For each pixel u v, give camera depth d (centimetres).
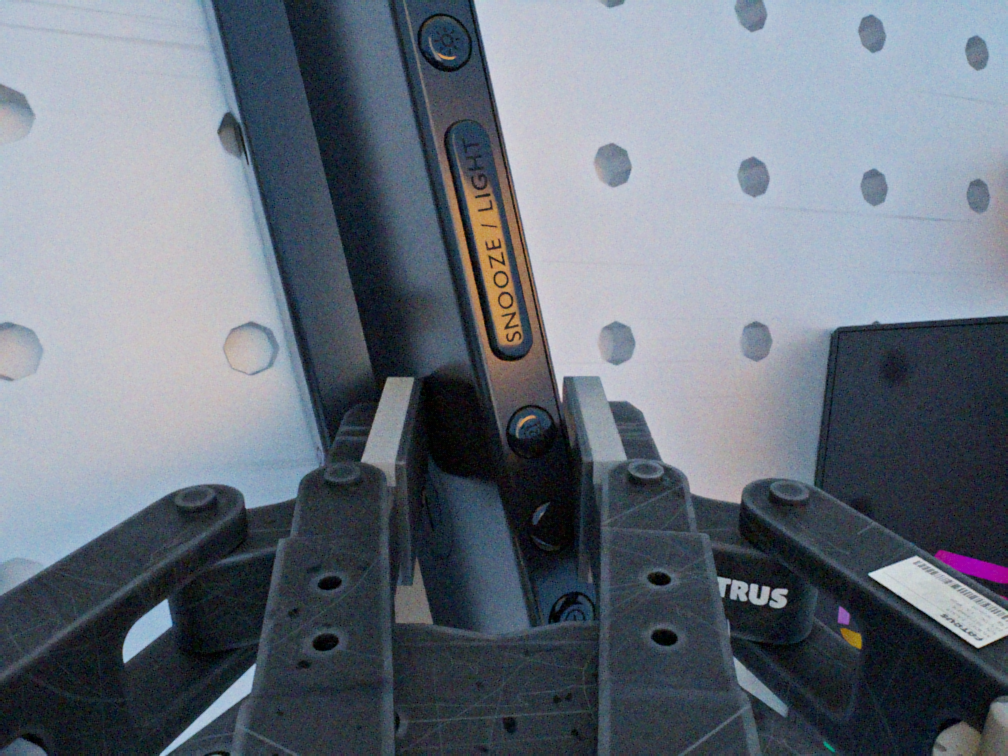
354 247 17.3
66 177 17.9
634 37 23.5
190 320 18.9
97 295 18.2
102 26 18.1
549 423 13.2
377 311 16.9
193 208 18.9
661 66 23.9
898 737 9.0
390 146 13.8
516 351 12.9
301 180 17.9
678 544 8.9
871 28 27.7
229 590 10.5
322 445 18.4
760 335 26.0
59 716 8.4
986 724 7.5
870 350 24.9
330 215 18.0
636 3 23.5
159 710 9.9
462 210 12.6
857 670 9.4
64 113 17.9
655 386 23.9
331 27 15.1
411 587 18.9
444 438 15.0
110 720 9.0
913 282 27.9
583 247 22.9
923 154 28.1
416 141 12.7
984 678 7.9
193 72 18.9
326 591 8.1
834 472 25.5
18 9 17.5
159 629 18.7
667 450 24.1
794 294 25.9
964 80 28.8
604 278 23.2
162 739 9.8
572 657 8.1
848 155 26.7
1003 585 20.1
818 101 26.2
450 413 14.4
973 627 8.4
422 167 12.8
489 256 12.8
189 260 18.9
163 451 18.7
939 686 8.4
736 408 25.1
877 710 9.2
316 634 7.5
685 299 24.3
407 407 13.8
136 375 18.5
